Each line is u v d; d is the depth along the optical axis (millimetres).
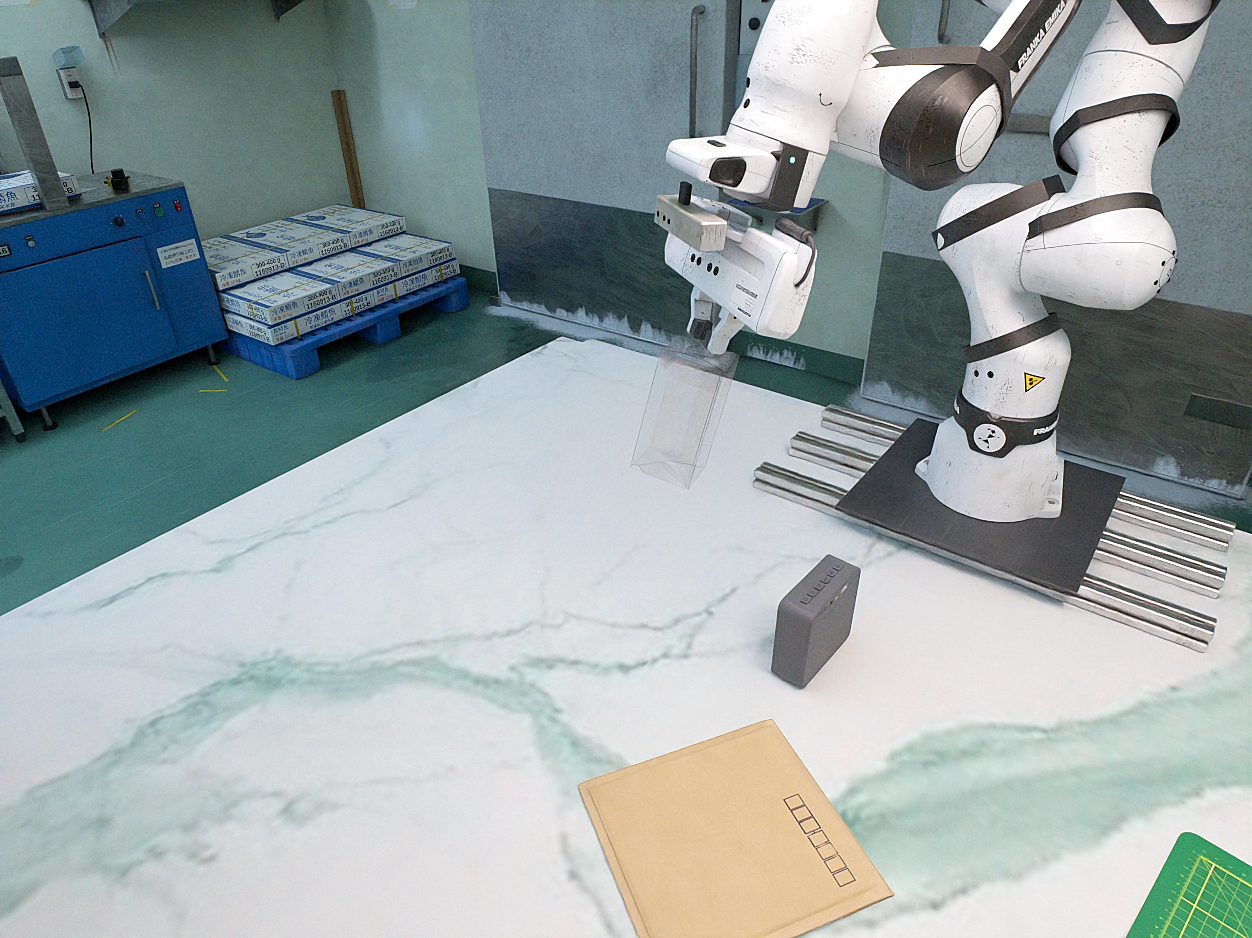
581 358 1543
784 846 672
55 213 2978
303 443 3078
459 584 985
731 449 1240
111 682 859
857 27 620
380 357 3748
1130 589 897
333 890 656
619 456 1232
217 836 700
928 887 645
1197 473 2612
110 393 3506
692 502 1121
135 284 3276
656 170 3338
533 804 722
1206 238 2320
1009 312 913
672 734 784
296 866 675
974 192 907
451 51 3879
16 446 3122
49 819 716
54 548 2543
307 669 870
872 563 998
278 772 756
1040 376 912
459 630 916
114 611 957
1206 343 2436
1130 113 808
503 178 3864
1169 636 865
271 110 4208
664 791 721
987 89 629
